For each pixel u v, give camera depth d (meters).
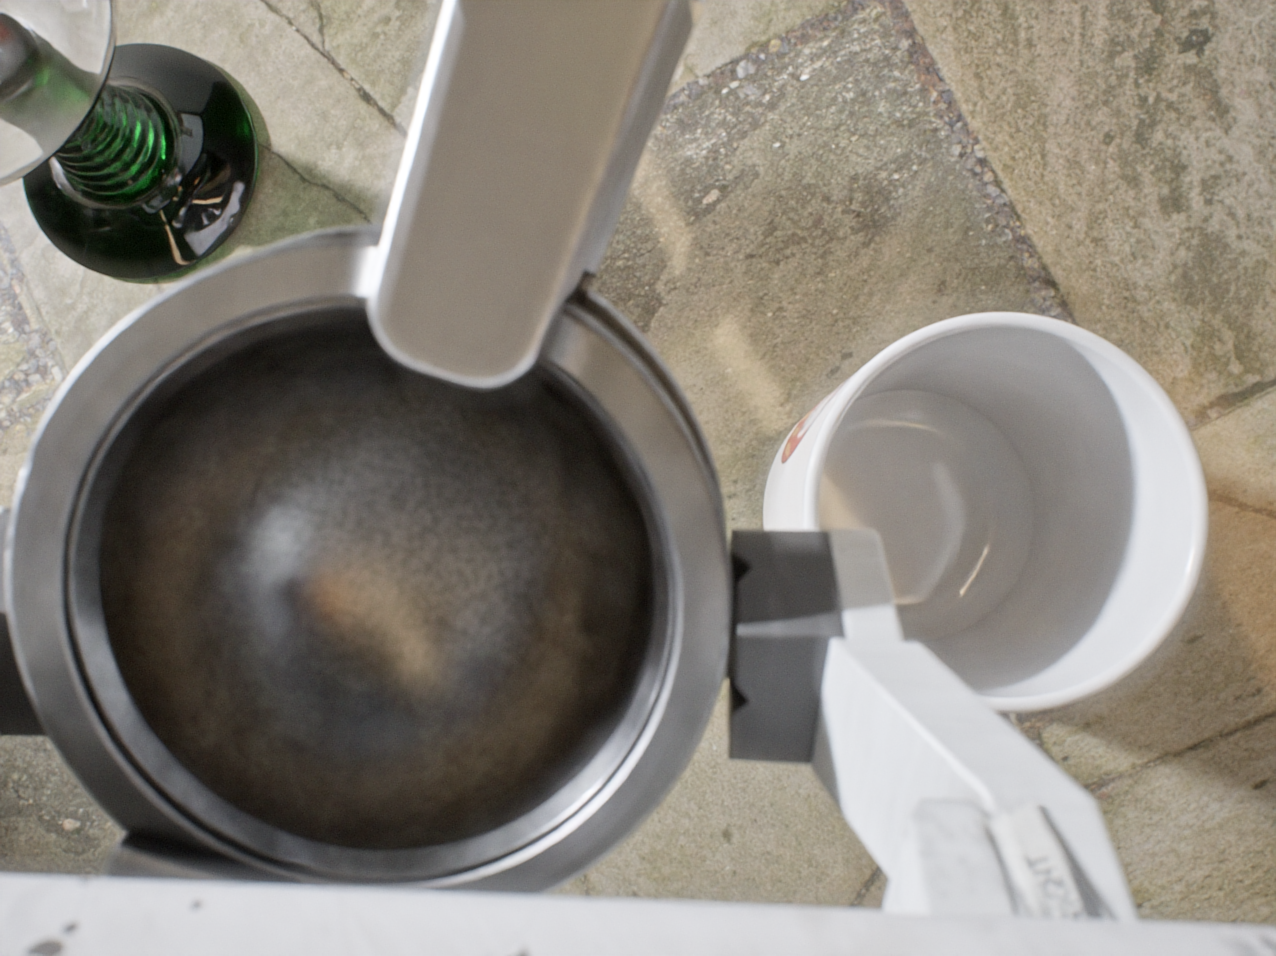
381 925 0.060
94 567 0.092
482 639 0.117
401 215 0.077
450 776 0.108
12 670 0.098
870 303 0.294
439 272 0.078
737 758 0.101
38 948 0.059
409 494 0.117
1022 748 0.079
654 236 0.297
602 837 0.095
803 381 0.293
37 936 0.059
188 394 0.093
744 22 0.299
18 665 0.098
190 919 0.060
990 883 0.070
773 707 0.096
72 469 0.088
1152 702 0.286
